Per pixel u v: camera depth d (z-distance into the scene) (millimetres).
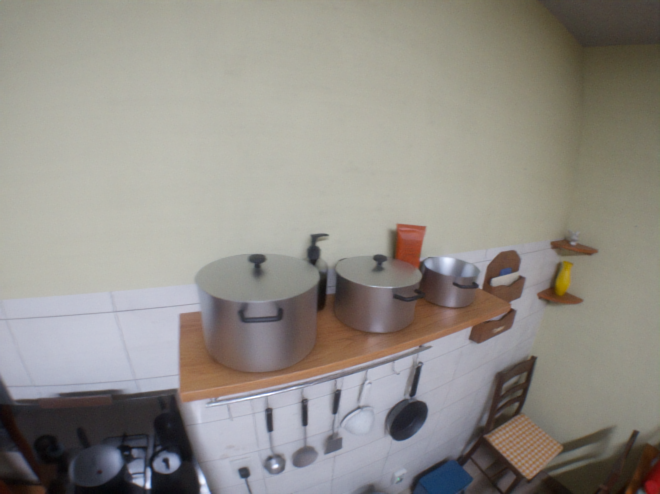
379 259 645
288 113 606
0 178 354
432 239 910
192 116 520
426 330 629
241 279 470
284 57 562
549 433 1465
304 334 496
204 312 460
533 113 1002
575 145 1257
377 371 976
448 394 1282
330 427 965
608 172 1160
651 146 920
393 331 615
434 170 835
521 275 1270
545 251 1341
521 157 1028
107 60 404
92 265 501
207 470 781
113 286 534
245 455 831
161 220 551
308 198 687
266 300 426
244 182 610
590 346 1289
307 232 711
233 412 761
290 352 478
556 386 1469
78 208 460
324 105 636
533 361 1531
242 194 615
